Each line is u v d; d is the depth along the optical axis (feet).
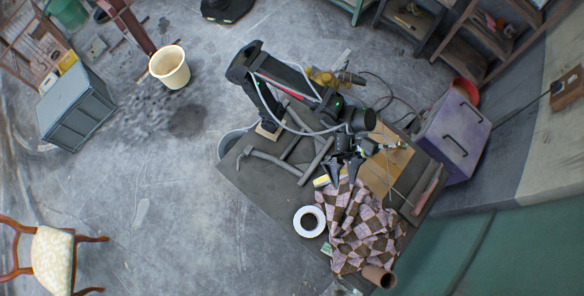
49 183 5.543
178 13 7.027
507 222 2.342
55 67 6.416
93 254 5.042
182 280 4.949
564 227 1.380
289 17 6.828
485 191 3.031
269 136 3.186
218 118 5.966
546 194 1.786
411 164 3.126
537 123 2.500
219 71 6.333
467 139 3.487
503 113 3.797
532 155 2.316
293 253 5.122
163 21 6.957
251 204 5.414
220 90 6.174
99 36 6.976
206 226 5.286
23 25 7.914
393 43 6.571
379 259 2.773
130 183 5.550
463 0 5.225
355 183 2.941
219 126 5.909
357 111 2.061
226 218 5.334
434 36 6.693
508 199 2.386
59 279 3.403
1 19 8.703
